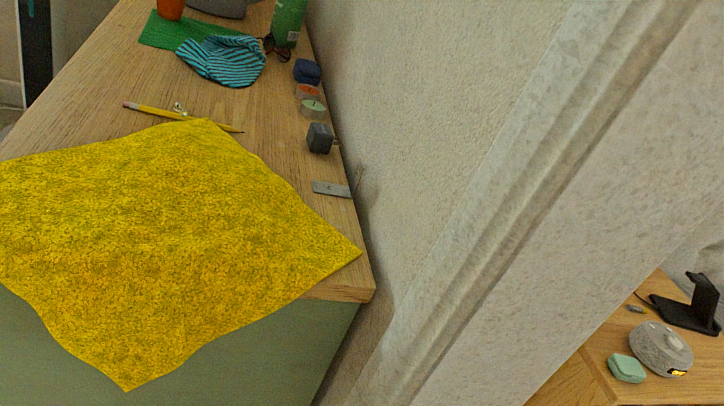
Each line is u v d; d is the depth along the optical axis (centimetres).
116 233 36.5
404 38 51.6
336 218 49.8
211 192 42.9
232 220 41.2
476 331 32.9
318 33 98.8
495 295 30.6
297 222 46.1
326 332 48.4
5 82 167.9
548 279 30.6
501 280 29.7
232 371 49.5
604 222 28.0
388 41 56.4
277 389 53.4
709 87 23.0
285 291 39.9
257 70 73.6
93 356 37.0
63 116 47.7
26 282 33.2
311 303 45.0
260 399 54.0
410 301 37.1
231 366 48.9
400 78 50.9
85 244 34.9
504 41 33.2
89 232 35.8
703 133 24.9
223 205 42.1
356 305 46.5
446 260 33.0
